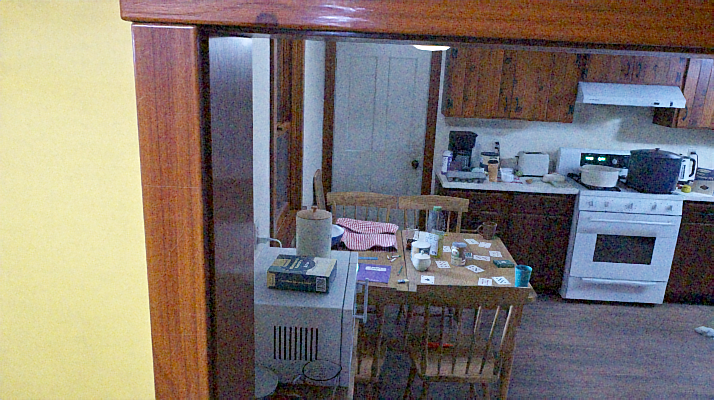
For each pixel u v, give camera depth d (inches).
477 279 103.86
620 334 146.18
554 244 161.23
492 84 160.77
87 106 20.44
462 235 129.56
